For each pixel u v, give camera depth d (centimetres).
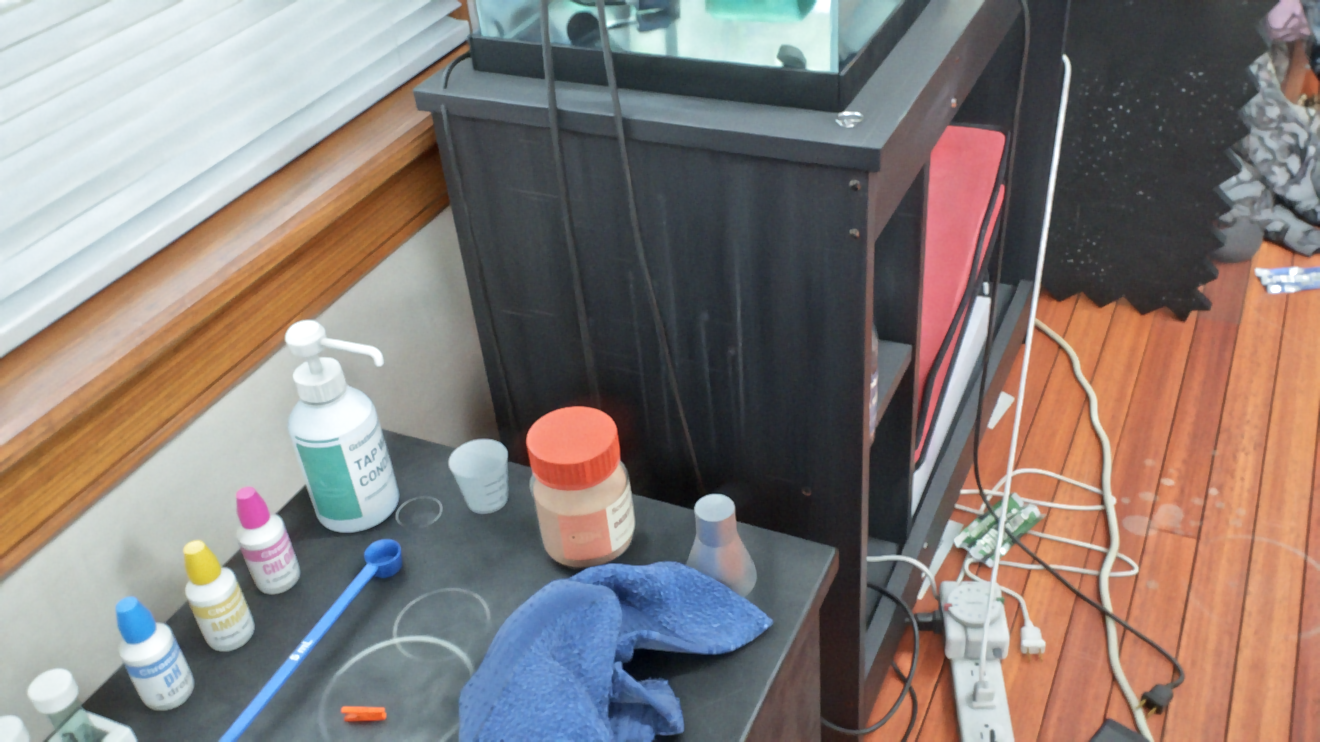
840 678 119.9
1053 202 179.3
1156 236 175.9
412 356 121.8
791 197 90.3
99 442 86.8
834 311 94.5
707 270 97.7
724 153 90.6
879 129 85.7
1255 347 177.7
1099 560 147.1
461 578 83.4
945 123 104.9
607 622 73.2
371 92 109.7
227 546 103.2
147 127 89.9
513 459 122.6
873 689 126.4
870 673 123.3
